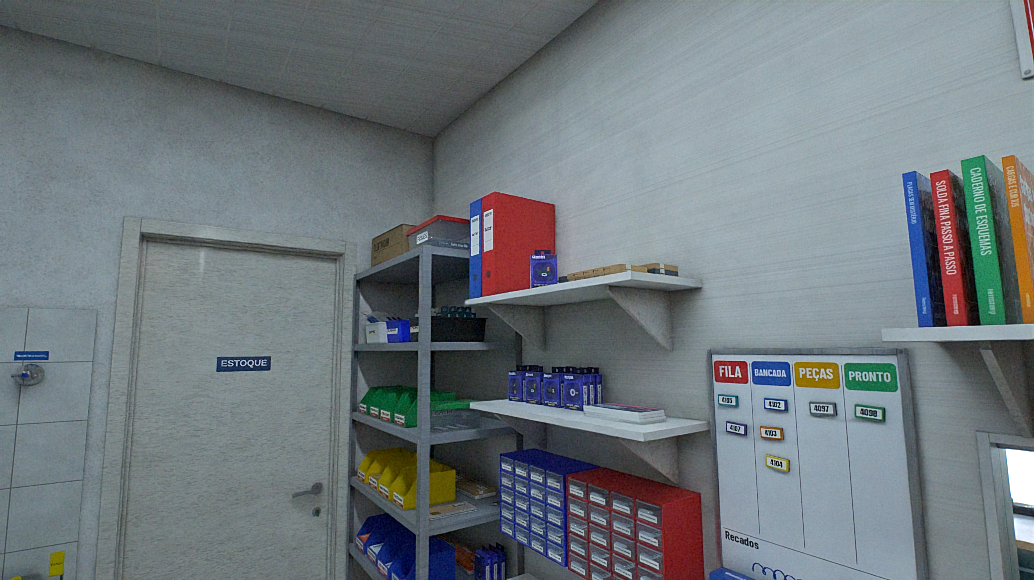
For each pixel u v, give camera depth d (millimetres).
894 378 832
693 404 1169
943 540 773
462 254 1660
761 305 1046
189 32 1661
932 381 798
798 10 1016
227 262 1982
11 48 1611
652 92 1332
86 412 1626
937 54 817
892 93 868
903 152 850
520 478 1485
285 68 1887
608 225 1441
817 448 926
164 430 1804
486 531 1887
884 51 882
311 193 2141
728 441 1076
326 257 2200
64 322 1616
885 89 878
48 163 1640
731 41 1142
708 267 1158
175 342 1852
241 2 1521
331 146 2213
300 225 2101
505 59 1843
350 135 2271
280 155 2081
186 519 1815
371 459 2104
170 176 1842
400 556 1730
